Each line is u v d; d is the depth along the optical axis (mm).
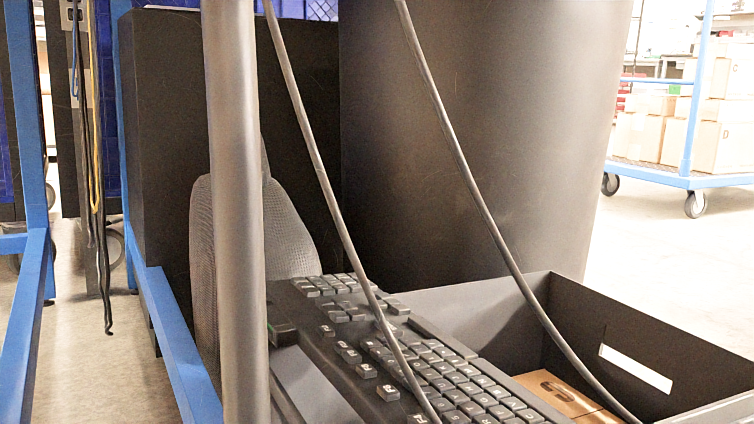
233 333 81
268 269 772
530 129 830
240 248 80
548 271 846
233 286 80
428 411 325
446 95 825
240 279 80
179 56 1076
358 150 947
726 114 2506
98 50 1513
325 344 555
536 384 764
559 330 828
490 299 804
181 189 1133
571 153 867
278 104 1179
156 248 1137
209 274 842
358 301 673
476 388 485
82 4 1298
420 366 514
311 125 1220
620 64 909
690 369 654
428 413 325
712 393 632
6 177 1475
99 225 1462
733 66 2449
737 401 524
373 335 585
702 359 643
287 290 687
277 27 289
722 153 2512
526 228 874
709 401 634
